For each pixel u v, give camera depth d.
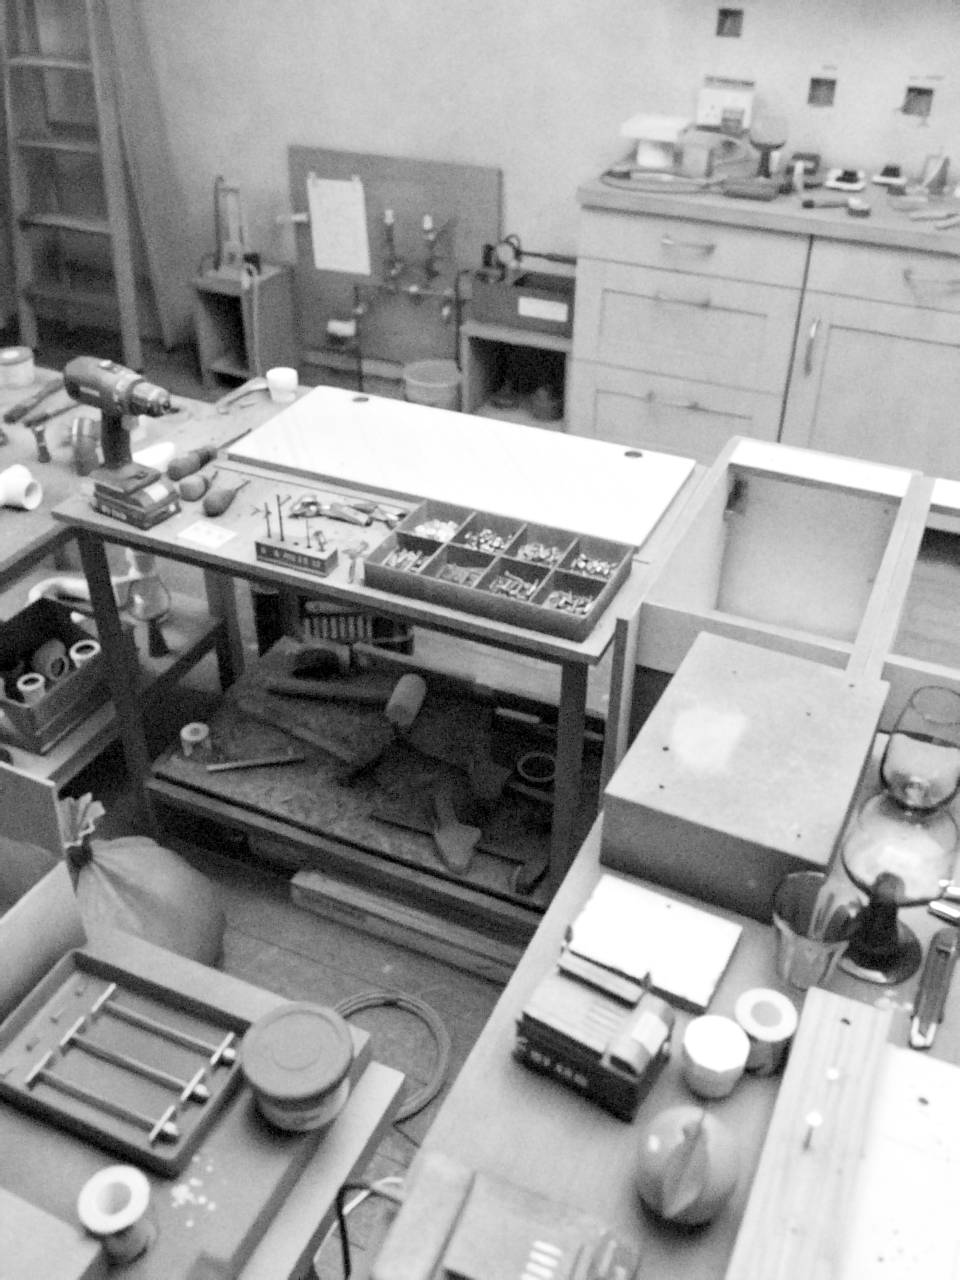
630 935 1.072
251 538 1.730
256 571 1.677
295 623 2.494
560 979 0.985
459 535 1.681
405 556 1.649
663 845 1.115
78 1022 1.015
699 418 3.192
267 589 2.743
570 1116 0.941
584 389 3.288
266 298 3.956
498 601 1.536
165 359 4.383
